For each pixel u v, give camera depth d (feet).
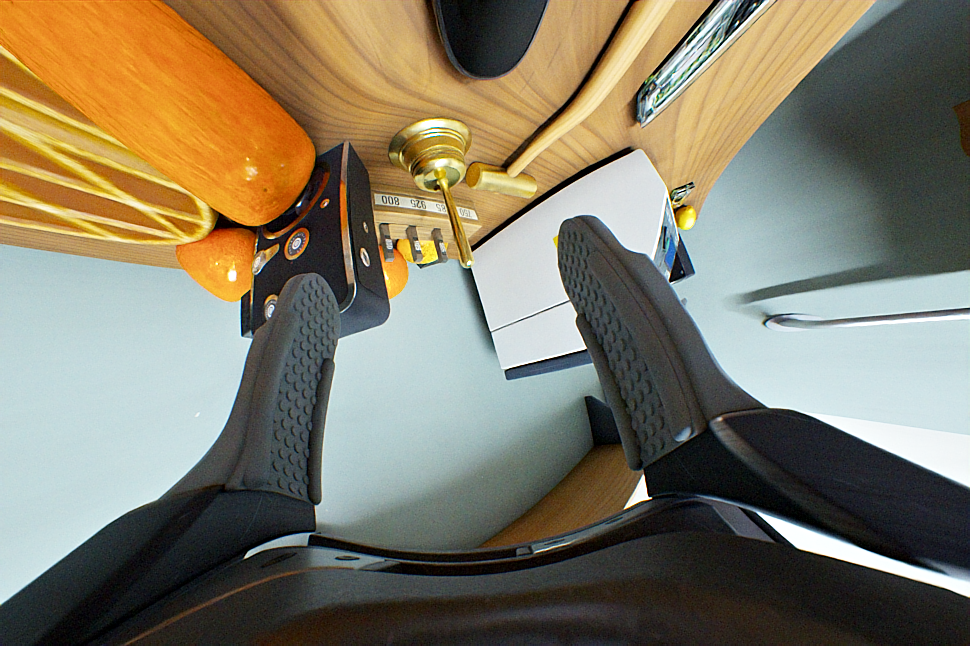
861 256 1.259
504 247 1.251
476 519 1.239
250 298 0.447
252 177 0.275
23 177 0.347
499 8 0.280
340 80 0.331
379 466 1.037
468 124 0.565
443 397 1.339
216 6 0.285
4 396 0.512
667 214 0.720
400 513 1.012
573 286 0.254
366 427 1.056
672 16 0.404
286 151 0.292
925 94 1.216
